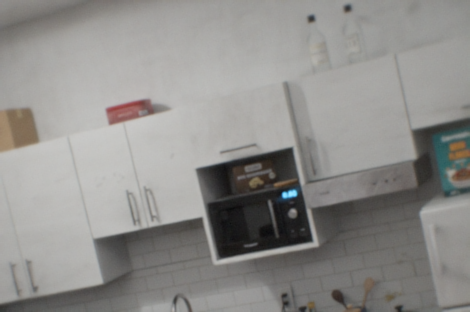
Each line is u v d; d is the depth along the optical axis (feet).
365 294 15.062
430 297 14.970
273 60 15.229
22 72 16.755
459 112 13.346
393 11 14.491
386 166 13.736
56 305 17.246
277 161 15.475
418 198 14.785
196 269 16.219
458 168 13.430
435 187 14.672
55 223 15.766
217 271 16.097
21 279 16.157
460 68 13.247
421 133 14.339
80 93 16.448
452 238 12.643
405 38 14.496
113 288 16.805
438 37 14.335
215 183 15.229
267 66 15.278
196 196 14.859
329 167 14.086
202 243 16.106
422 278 14.964
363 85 13.728
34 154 15.689
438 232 12.691
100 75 16.269
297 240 14.315
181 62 15.748
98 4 16.072
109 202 15.375
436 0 14.259
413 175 13.336
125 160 15.163
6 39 16.755
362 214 15.117
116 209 15.354
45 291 16.038
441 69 13.334
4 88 16.924
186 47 15.678
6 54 16.803
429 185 14.697
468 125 14.395
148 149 15.001
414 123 13.575
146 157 15.034
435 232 12.536
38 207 15.824
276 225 14.263
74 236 15.687
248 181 14.939
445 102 13.387
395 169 13.406
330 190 13.764
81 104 16.475
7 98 16.937
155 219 15.154
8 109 16.026
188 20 15.593
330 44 14.888
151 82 15.981
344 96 13.844
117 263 16.189
